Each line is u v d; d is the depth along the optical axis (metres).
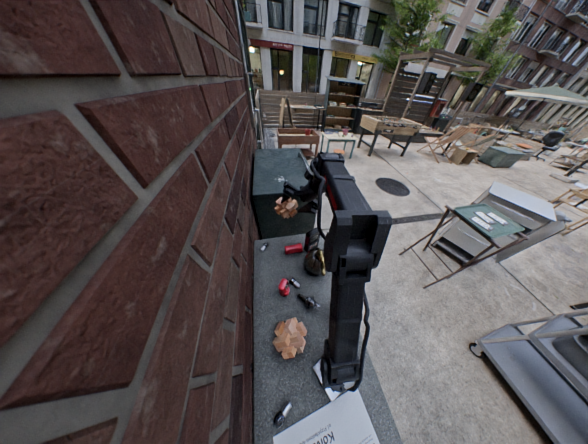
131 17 0.117
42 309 0.061
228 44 0.530
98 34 0.091
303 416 0.313
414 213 2.319
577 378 0.630
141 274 0.109
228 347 0.246
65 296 0.069
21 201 0.056
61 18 0.072
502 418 0.840
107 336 0.081
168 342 0.124
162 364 0.114
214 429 0.174
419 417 0.838
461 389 0.932
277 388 0.342
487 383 0.956
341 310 0.250
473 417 0.842
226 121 0.409
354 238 0.245
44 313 0.061
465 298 1.390
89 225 0.079
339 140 3.341
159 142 0.142
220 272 0.259
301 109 4.534
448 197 2.774
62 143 0.071
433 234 1.476
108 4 0.098
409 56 4.215
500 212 1.233
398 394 0.907
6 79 0.056
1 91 0.055
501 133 8.093
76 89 0.081
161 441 0.101
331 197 0.283
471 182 3.387
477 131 5.948
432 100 5.683
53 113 0.069
